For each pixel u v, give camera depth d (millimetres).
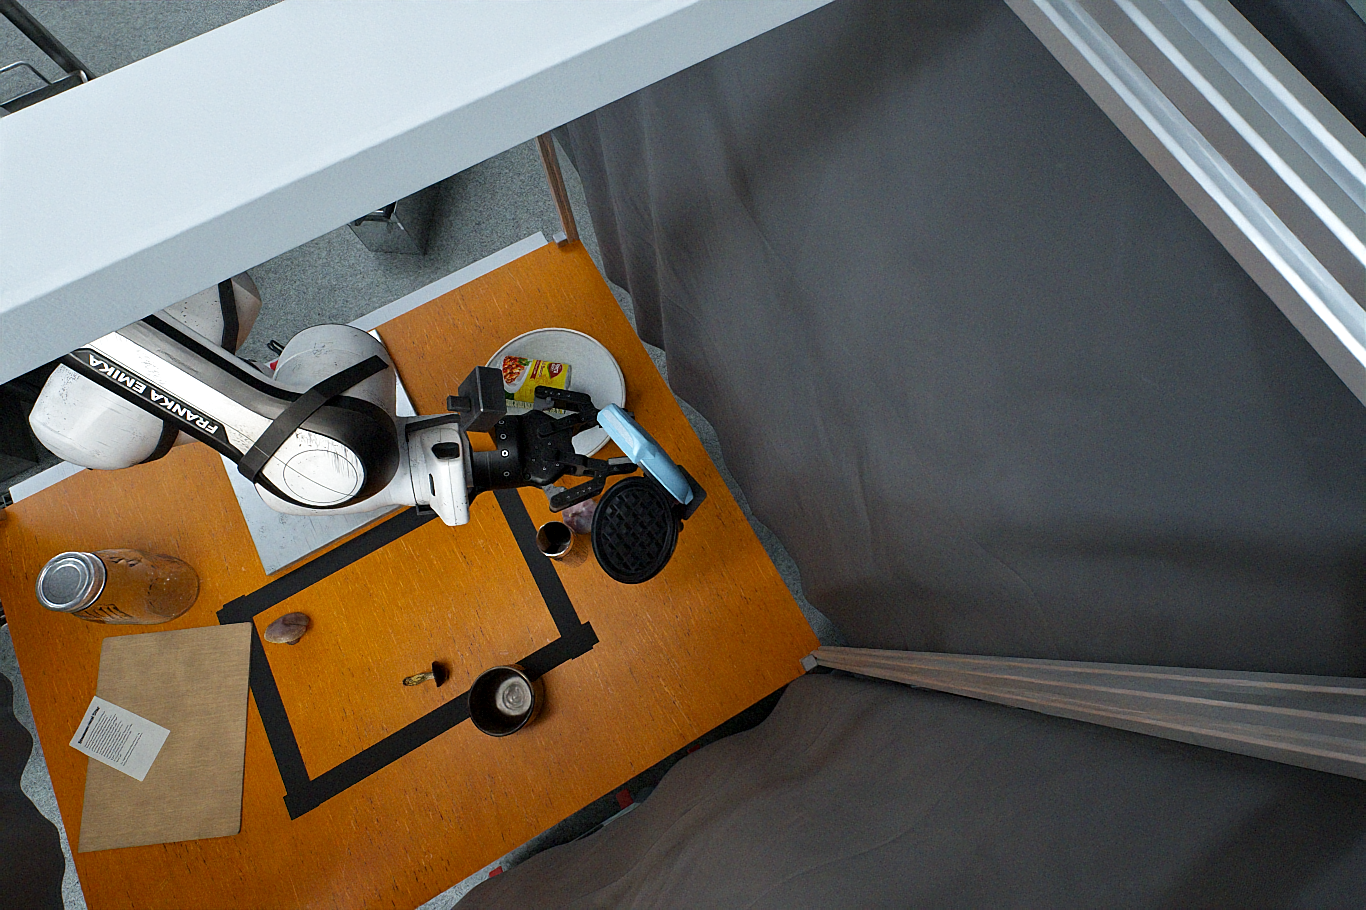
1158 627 292
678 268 689
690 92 458
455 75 109
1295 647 226
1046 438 288
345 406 482
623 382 1005
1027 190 234
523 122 119
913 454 417
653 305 936
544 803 890
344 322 2028
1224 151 130
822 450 586
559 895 650
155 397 434
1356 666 206
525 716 908
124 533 990
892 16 252
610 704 923
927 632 592
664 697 925
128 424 646
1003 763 338
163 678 930
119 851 875
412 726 916
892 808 393
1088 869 236
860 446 505
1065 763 301
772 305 505
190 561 978
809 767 576
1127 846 231
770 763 648
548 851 859
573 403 719
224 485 1009
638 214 745
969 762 365
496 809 888
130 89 109
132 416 646
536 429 678
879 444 467
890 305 356
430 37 111
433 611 958
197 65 110
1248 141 126
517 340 1025
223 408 447
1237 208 135
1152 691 245
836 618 907
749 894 360
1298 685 196
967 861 293
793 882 343
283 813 887
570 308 1087
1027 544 353
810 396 540
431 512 639
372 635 949
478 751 907
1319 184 122
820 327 459
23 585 970
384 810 888
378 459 500
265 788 895
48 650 945
